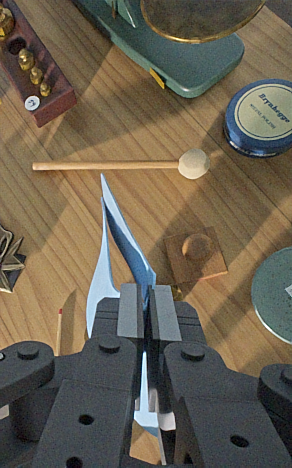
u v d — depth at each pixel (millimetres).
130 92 492
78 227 474
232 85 456
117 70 504
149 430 261
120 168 461
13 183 514
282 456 55
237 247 417
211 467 54
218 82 462
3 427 96
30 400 88
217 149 445
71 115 510
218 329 406
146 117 479
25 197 504
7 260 478
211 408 64
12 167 519
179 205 445
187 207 441
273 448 56
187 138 458
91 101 506
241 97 420
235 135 415
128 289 124
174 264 413
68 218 481
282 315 387
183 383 78
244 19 359
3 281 474
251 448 56
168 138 465
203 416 63
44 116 501
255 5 359
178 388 77
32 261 483
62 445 59
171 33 378
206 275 402
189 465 63
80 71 520
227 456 55
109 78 505
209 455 56
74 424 63
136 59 480
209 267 403
